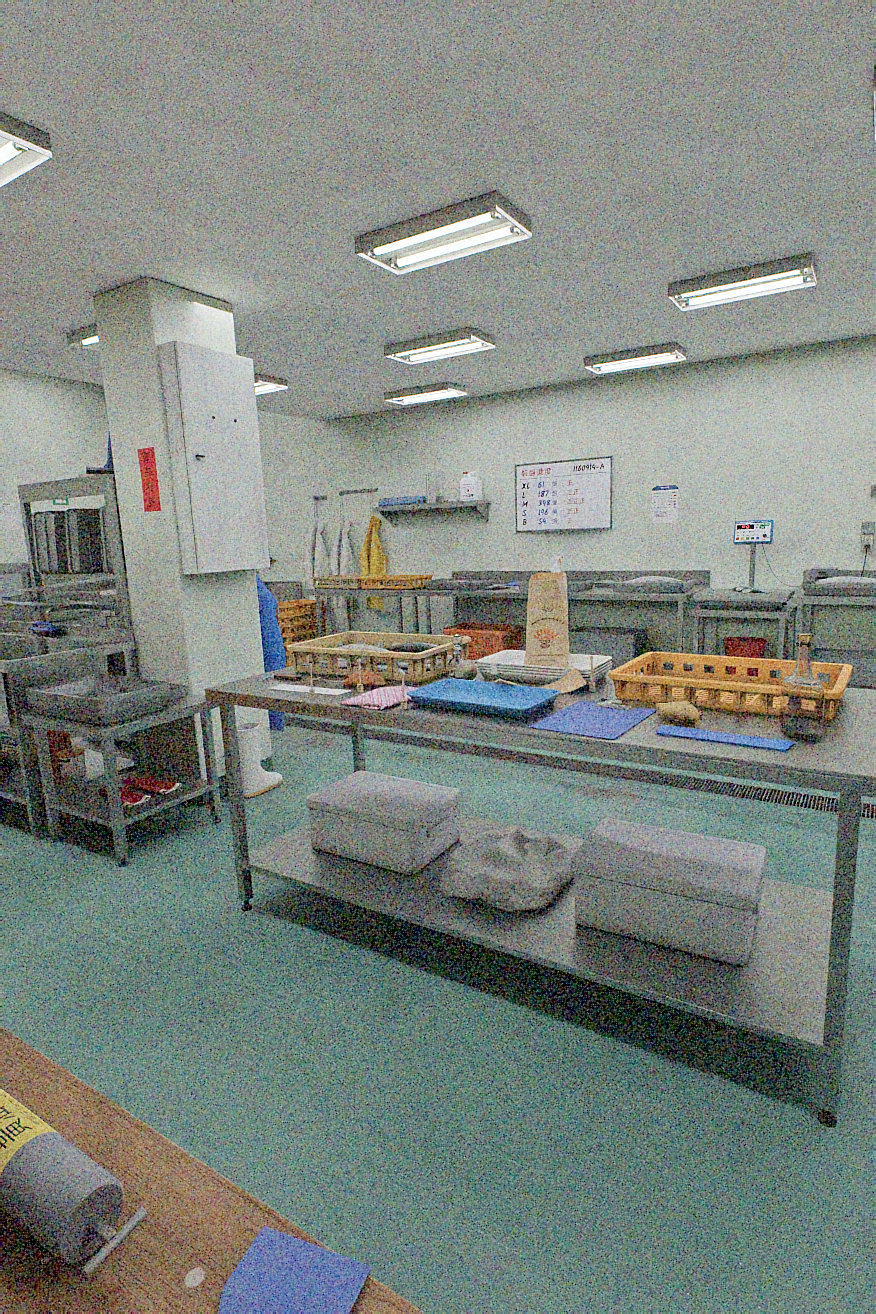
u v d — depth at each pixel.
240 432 3.462
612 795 3.499
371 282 3.312
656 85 1.906
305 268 3.107
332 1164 1.508
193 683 3.475
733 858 1.979
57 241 2.731
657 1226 1.347
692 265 3.257
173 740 3.623
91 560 3.814
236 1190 0.598
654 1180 1.442
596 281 3.420
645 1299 1.221
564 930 2.001
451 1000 2.019
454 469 6.518
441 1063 1.782
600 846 2.086
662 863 1.967
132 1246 0.554
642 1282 1.249
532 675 2.247
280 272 3.142
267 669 4.004
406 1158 1.515
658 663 2.301
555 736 1.707
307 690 2.281
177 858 2.994
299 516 7.649
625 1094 1.662
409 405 6.556
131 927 2.470
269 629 3.969
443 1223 1.370
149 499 3.380
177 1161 0.628
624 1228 1.346
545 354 4.825
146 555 3.471
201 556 3.310
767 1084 1.675
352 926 2.421
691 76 1.873
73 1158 0.572
